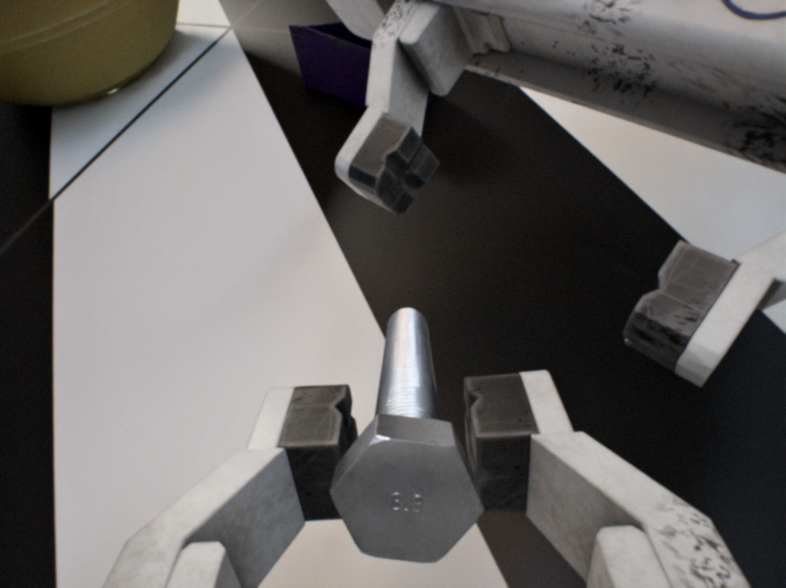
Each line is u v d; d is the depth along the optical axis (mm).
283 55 425
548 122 332
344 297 268
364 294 268
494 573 185
